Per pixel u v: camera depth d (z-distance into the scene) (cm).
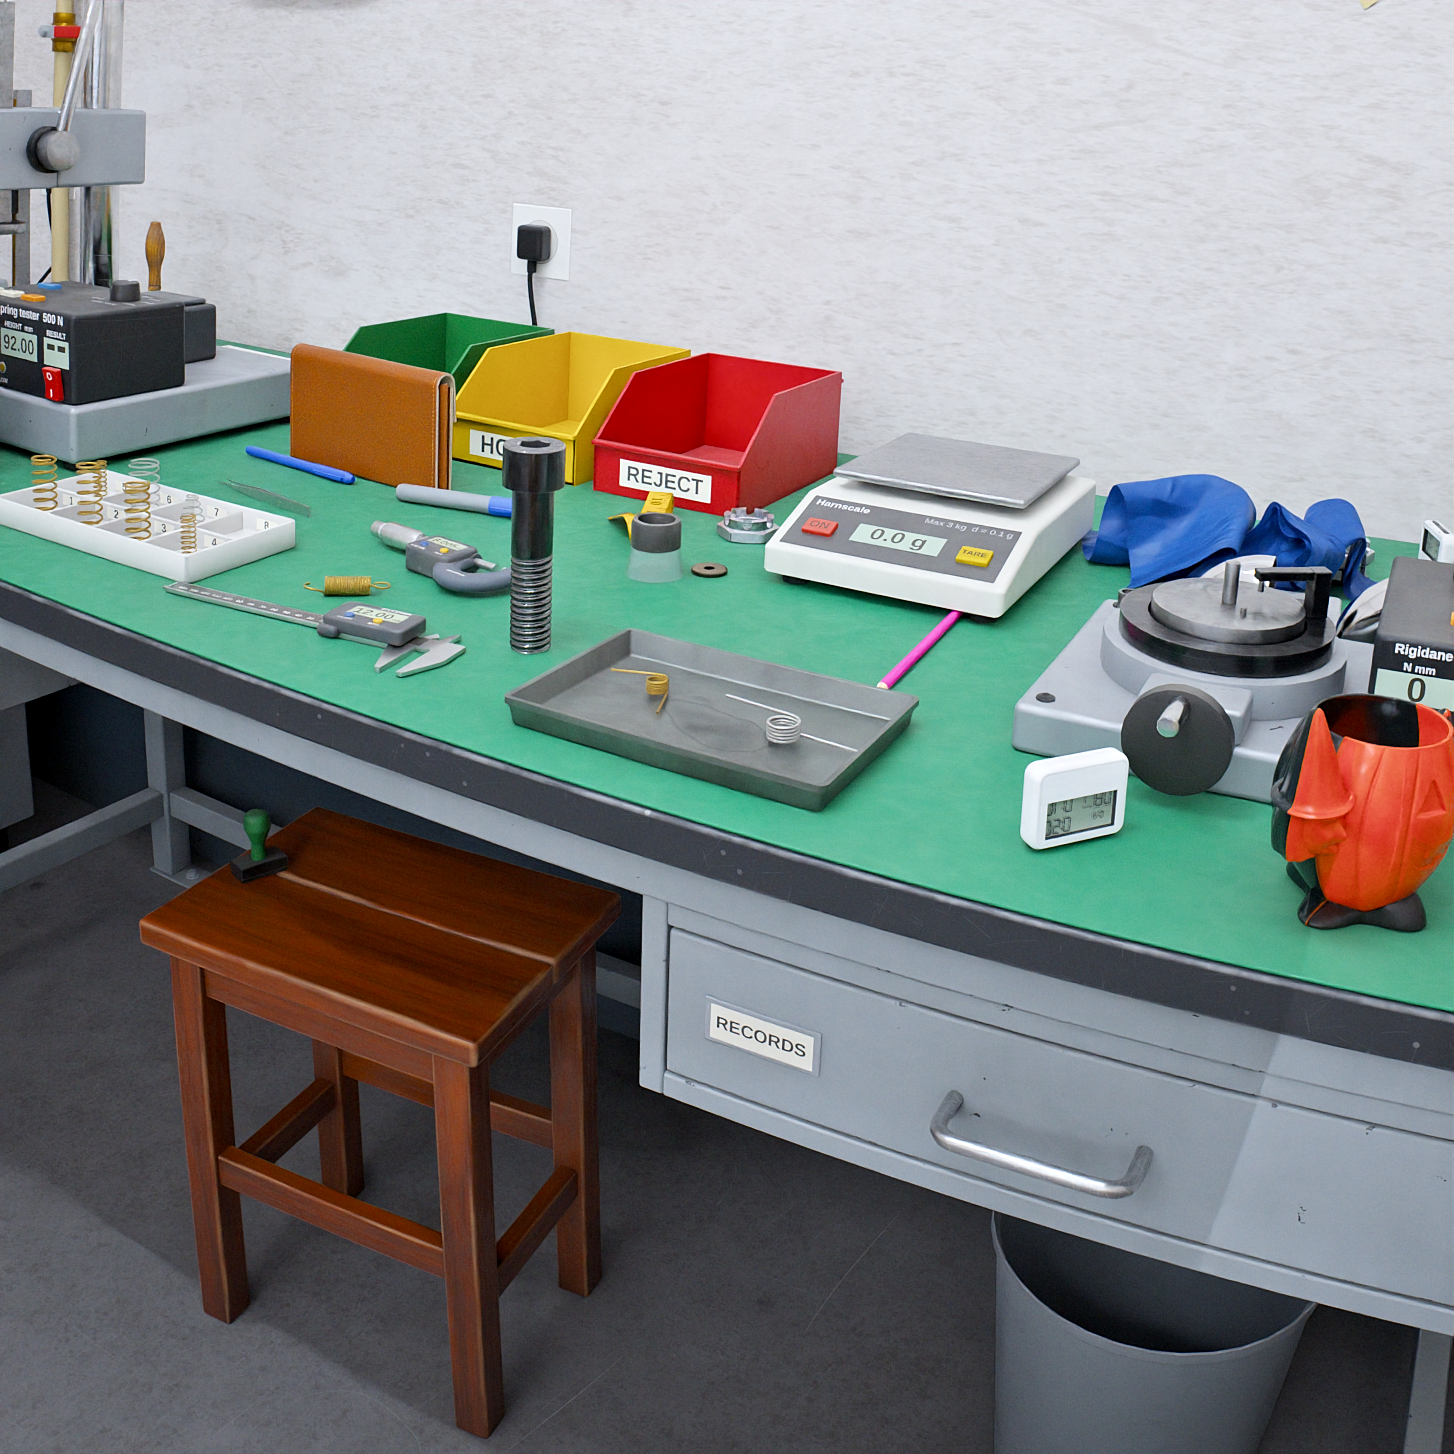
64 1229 122.8
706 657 89.2
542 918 118.3
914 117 144.8
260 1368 110.3
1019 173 140.6
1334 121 128.1
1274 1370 93.3
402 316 173.8
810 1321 123.6
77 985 163.1
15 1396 102.4
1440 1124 58.8
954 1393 115.3
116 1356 108.7
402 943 112.3
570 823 73.7
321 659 86.6
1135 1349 89.8
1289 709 79.5
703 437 146.5
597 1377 114.6
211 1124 112.6
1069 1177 62.5
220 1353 111.3
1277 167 130.4
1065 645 98.0
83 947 171.4
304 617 92.2
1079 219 138.4
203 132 186.5
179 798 189.3
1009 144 140.9
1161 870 67.9
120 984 164.9
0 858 166.7
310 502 118.6
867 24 146.2
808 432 134.5
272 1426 104.3
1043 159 139.5
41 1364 106.2
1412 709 66.6
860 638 97.4
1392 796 60.5
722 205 154.4
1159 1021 63.6
